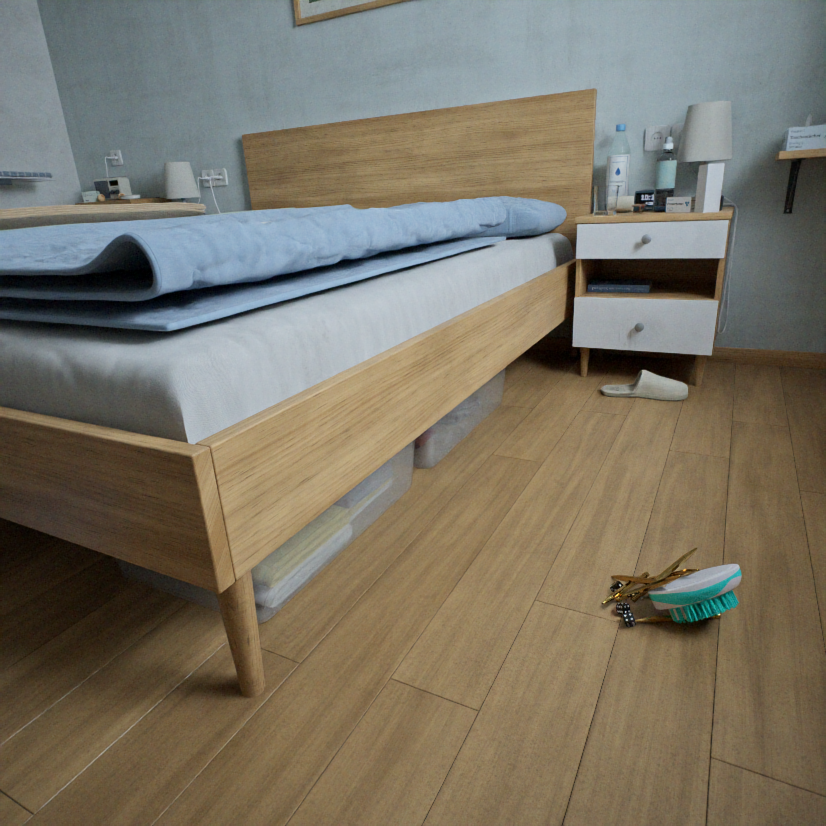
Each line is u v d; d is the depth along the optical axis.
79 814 0.696
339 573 1.115
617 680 0.839
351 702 0.829
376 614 1.000
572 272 2.129
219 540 0.721
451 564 1.122
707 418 1.728
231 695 0.853
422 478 1.468
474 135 2.355
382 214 1.243
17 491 0.895
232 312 0.876
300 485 0.852
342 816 0.676
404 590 1.056
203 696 0.854
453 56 2.335
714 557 1.096
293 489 0.838
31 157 3.330
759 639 0.897
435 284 1.308
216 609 1.036
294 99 2.723
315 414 0.863
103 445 0.744
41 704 0.857
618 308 1.980
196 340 0.798
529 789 0.694
